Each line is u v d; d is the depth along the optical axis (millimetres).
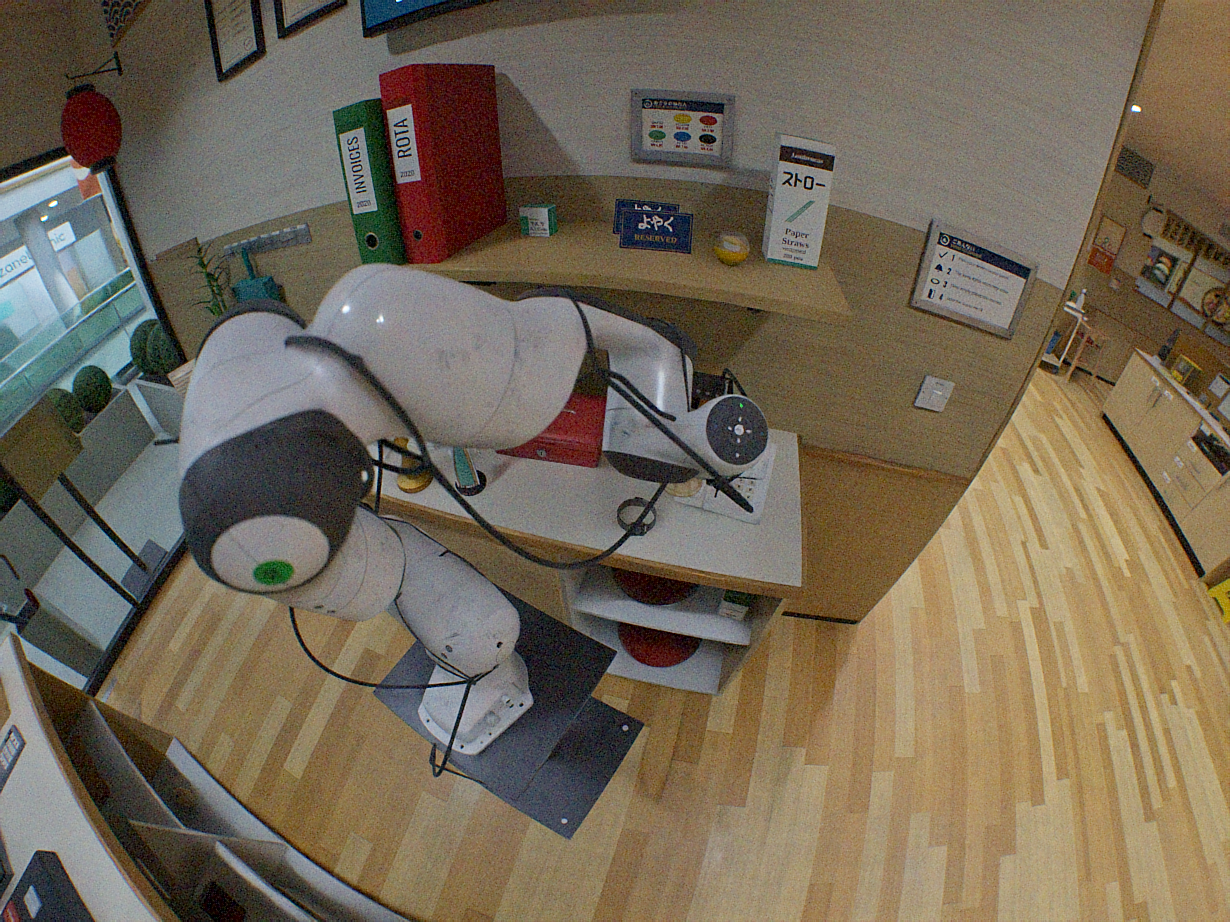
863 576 1330
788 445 1022
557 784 1190
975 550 1741
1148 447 1863
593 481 953
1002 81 359
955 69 390
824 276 642
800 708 1343
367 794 1103
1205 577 1104
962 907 620
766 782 1159
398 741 1271
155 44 511
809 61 495
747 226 761
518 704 693
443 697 620
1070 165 386
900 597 1622
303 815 988
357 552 330
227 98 686
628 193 780
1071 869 534
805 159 533
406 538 463
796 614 1600
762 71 538
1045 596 1462
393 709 674
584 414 983
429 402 242
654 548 829
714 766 1225
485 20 555
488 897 884
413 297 219
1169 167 1302
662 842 1039
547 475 968
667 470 475
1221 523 1028
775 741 1265
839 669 1432
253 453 163
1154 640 1045
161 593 1568
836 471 1076
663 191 759
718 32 505
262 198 933
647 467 474
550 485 947
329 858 890
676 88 606
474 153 676
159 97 656
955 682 1287
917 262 679
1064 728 964
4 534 1147
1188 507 1357
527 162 776
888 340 816
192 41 531
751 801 1116
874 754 1160
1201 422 1276
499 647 434
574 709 694
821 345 882
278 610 1611
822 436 1040
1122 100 243
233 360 189
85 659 1091
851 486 1093
